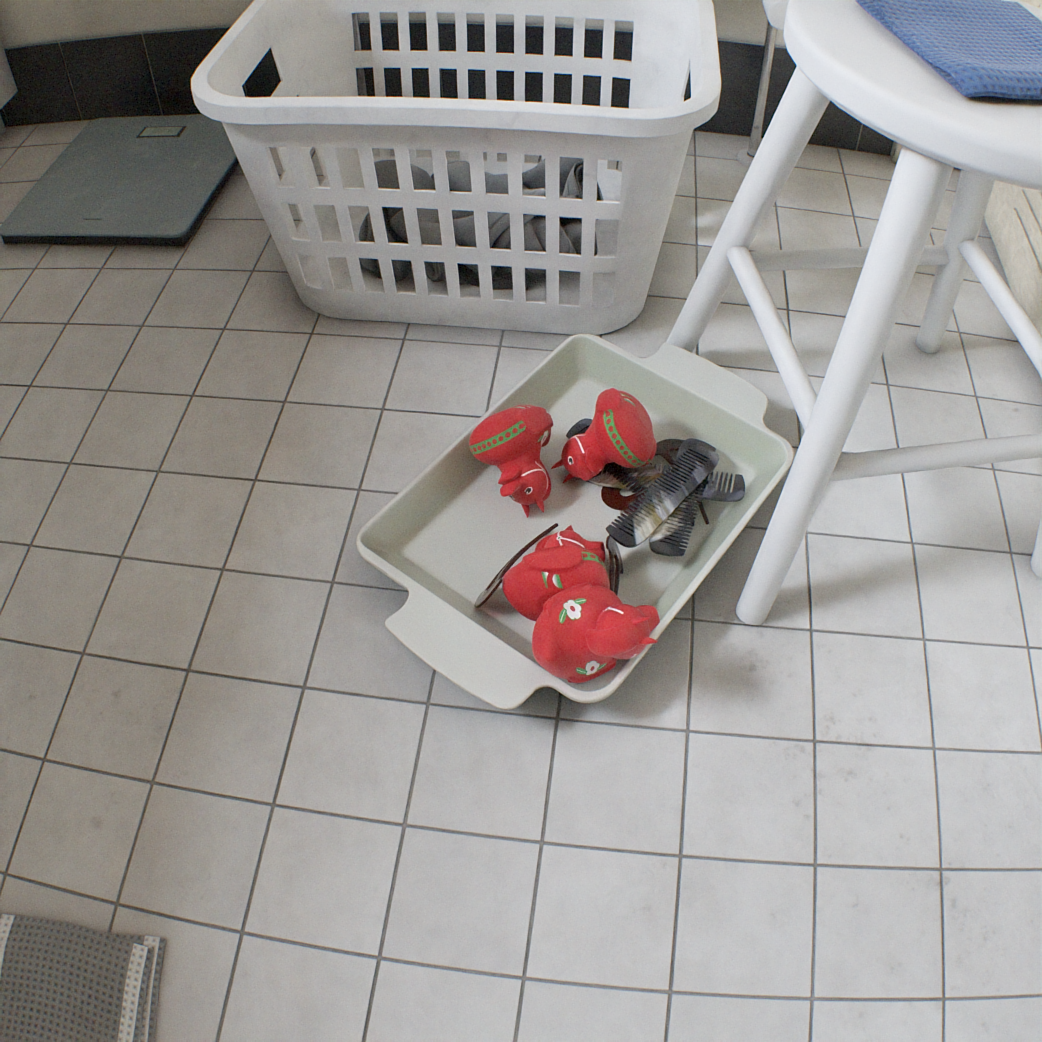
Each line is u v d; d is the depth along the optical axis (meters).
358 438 0.951
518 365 1.009
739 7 1.140
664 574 0.831
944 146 0.506
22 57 1.288
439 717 0.769
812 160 1.257
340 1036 0.615
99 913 0.665
